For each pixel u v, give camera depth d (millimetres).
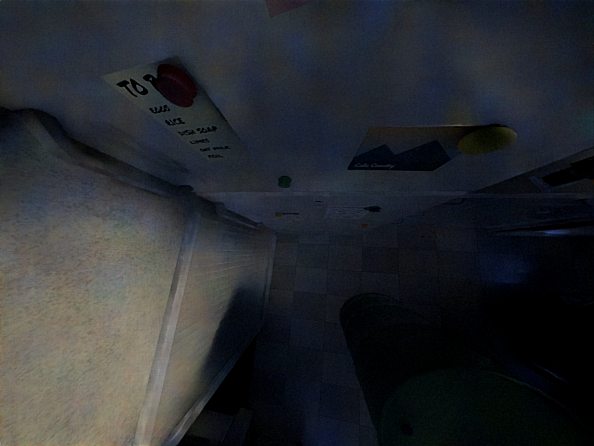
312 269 1475
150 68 128
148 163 288
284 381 1324
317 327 1367
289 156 240
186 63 123
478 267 1266
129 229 366
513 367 1111
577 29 93
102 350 334
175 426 536
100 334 329
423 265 1332
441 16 92
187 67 126
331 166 261
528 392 460
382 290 1344
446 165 239
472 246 1302
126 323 373
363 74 124
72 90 152
